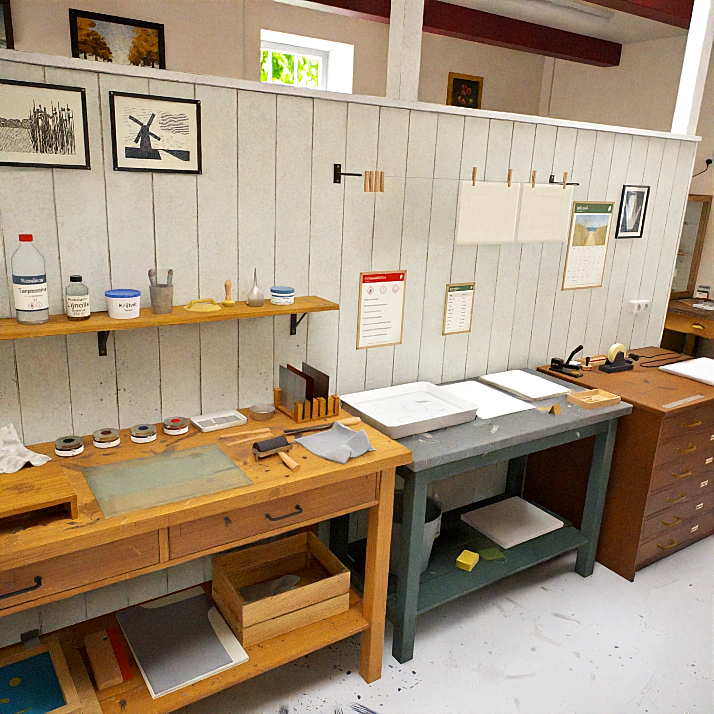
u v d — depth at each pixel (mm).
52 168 1870
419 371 2871
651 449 2824
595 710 2261
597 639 2608
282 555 2468
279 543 2446
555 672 2423
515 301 3105
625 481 2950
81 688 1905
